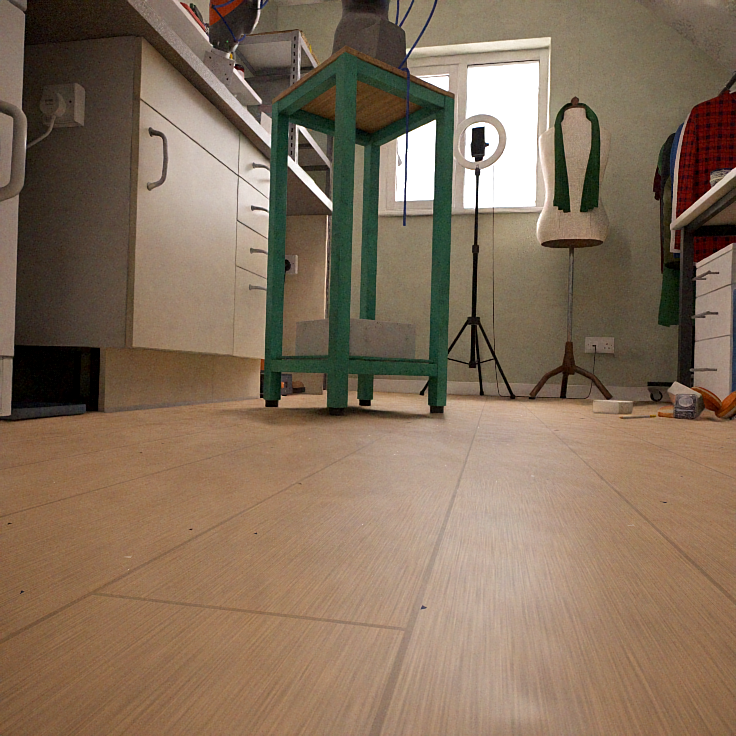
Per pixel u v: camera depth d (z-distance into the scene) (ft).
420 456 2.520
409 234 11.434
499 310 11.077
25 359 5.799
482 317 11.137
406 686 0.657
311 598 0.905
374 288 6.317
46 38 4.458
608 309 10.696
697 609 0.905
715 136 8.403
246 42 9.750
